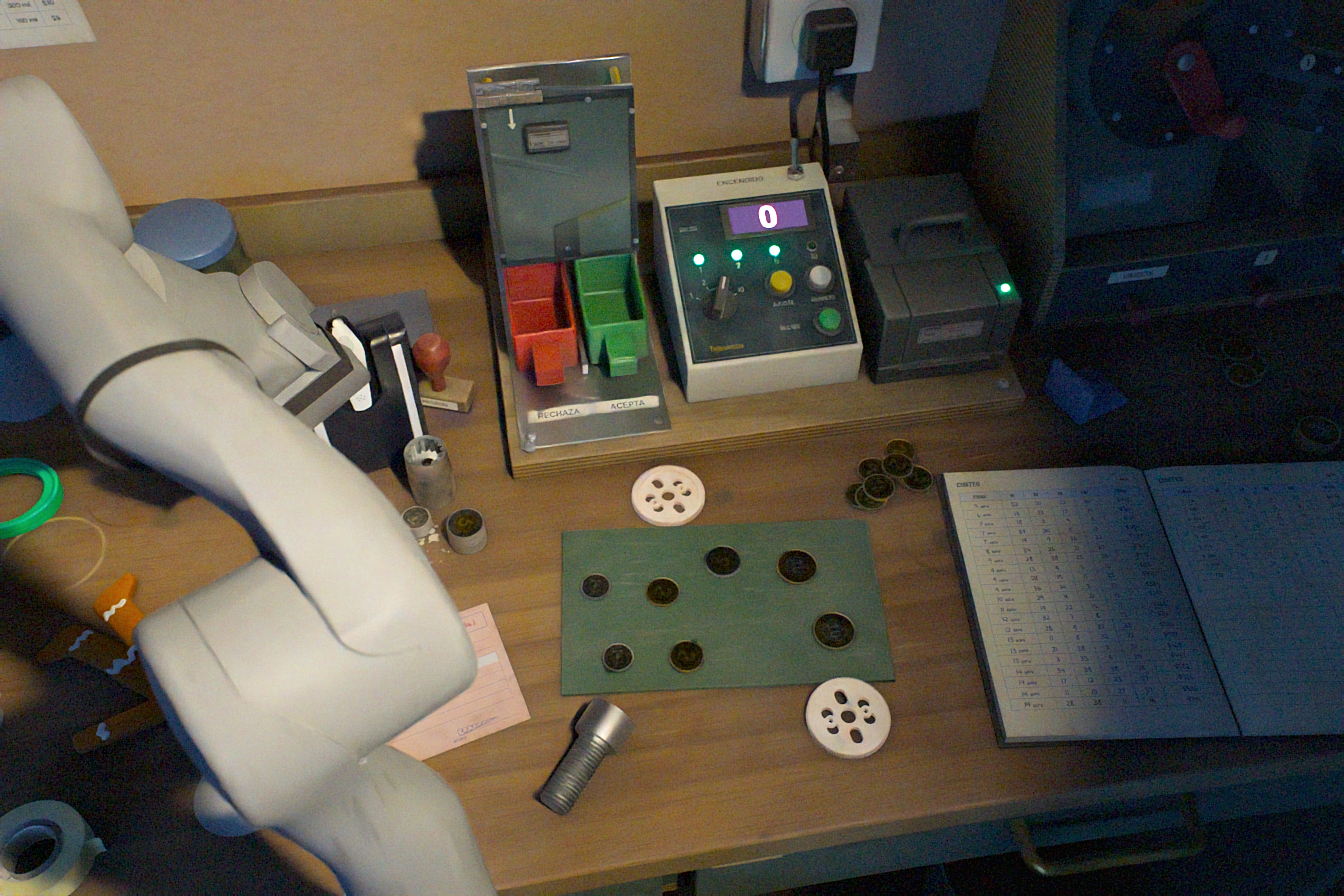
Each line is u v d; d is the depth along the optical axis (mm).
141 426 355
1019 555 863
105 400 358
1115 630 827
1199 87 876
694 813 759
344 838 390
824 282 923
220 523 887
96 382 357
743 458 925
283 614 344
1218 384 972
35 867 742
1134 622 831
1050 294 972
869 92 1065
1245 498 898
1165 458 928
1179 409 957
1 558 869
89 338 367
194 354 366
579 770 754
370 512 357
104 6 900
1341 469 915
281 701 337
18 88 455
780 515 894
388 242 1059
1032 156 958
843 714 799
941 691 810
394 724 361
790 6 935
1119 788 778
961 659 824
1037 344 997
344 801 375
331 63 959
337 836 388
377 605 348
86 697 806
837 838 766
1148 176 967
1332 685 810
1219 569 861
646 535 879
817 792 768
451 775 773
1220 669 819
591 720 763
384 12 935
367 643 346
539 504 898
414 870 417
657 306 996
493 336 999
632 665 816
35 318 385
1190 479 907
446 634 357
